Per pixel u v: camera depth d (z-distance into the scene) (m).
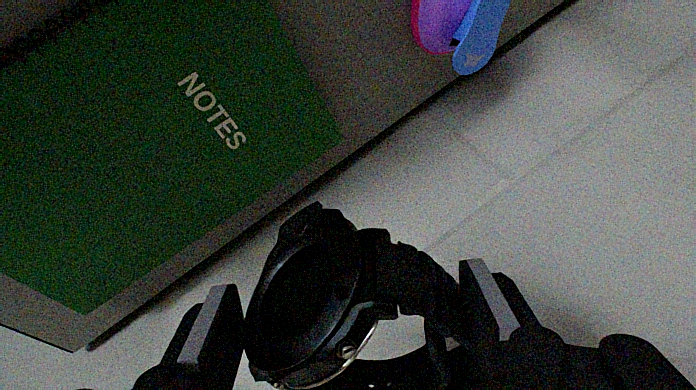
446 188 0.319
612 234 0.258
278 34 0.262
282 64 0.274
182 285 0.359
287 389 0.160
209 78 0.258
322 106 0.304
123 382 0.326
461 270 0.147
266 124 0.293
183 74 0.251
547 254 0.266
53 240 0.271
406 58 0.328
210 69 0.256
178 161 0.279
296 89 0.288
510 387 0.089
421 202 0.320
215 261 0.360
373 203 0.335
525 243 0.275
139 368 0.328
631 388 0.092
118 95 0.241
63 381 0.347
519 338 0.109
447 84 0.361
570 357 0.108
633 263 0.245
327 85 0.311
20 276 0.274
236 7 0.243
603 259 0.252
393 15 0.303
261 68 0.269
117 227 0.286
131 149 0.261
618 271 0.246
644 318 0.229
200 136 0.276
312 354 0.124
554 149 0.306
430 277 0.141
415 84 0.346
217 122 0.276
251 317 0.148
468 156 0.328
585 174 0.286
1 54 0.217
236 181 0.307
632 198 0.266
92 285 0.302
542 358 0.102
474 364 0.172
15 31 0.215
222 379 0.127
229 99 0.271
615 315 0.234
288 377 0.130
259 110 0.285
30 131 0.231
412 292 0.132
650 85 0.305
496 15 0.282
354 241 0.138
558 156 0.300
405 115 0.375
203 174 0.292
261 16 0.252
